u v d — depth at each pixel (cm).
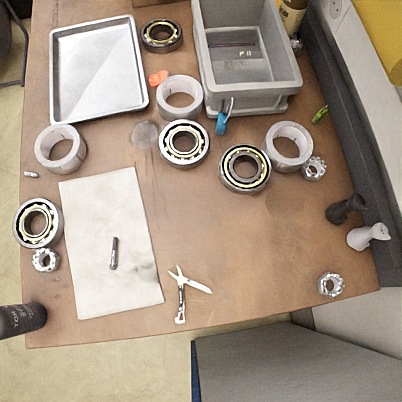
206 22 73.4
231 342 115.4
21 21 192.5
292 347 90.0
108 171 65.7
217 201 64.2
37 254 58.2
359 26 53.0
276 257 61.1
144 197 64.2
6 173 160.8
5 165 162.1
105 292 58.5
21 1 179.7
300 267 60.6
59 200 63.8
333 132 69.2
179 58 74.3
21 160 66.3
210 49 73.3
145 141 67.7
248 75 71.3
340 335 91.9
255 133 68.6
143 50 75.0
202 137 68.2
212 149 67.4
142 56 74.4
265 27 70.8
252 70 71.7
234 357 91.6
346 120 64.6
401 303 61.1
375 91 52.7
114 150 67.1
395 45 30.3
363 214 63.6
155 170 65.9
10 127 168.8
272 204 64.1
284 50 61.8
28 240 59.5
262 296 59.0
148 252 60.9
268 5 66.1
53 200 63.8
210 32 75.0
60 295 58.4
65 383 132.1
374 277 60.0
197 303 58.5
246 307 58.4
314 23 71.2
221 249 61.5
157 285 59.2
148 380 133.6
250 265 60.7
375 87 52.5
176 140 67.9
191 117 67.3
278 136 68.4
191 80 66.7
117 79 71.9
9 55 184.0
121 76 72.1
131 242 61.4
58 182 64.9
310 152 62.3
